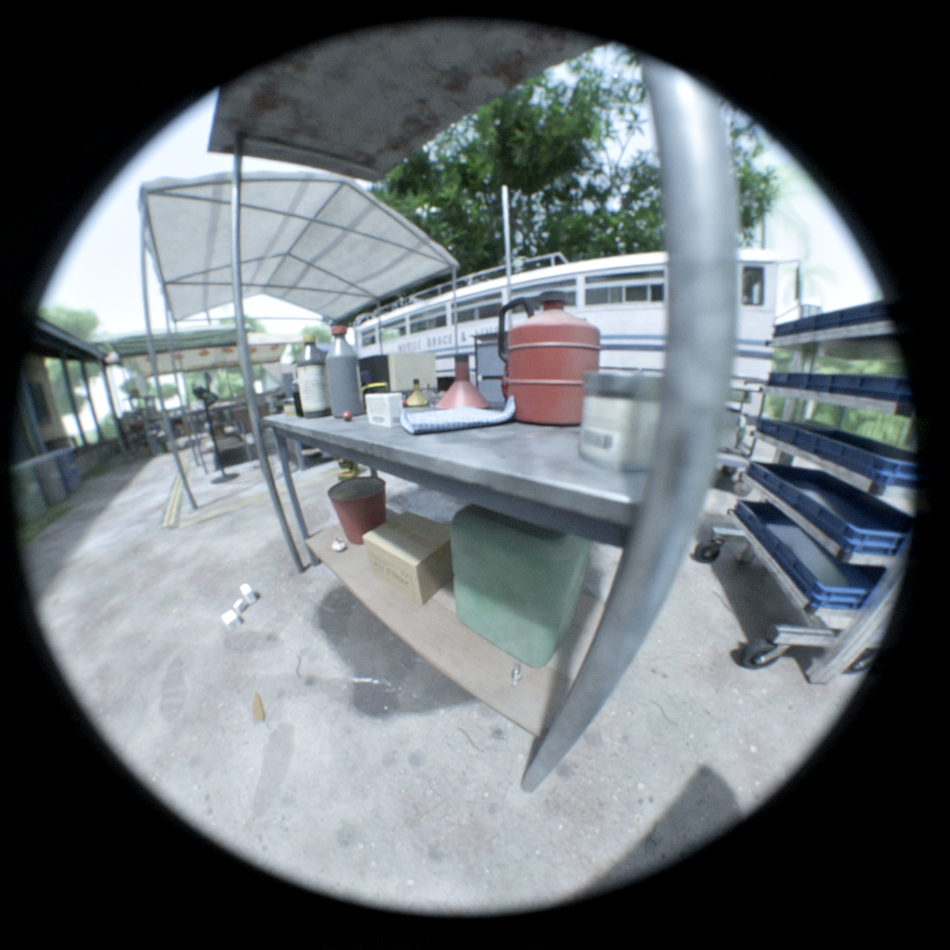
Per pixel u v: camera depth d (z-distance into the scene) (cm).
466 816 32.7
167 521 144.1
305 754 42.0
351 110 52.9
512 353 43.2
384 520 110.6
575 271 339.1
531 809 33.1
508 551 48.6
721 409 9.2
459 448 31.2
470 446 31.9
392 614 71.9
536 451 29.0
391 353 307.2
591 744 44.5
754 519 72.5
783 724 32.2
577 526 24.2
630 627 14.4
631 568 14.0
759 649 46.9
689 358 9.2
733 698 44.1
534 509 26.9
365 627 83.2
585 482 20.2
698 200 6.5
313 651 71.7
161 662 54.0
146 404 339.7
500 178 470.1
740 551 93.2
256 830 24.0
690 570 96.3
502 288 424.9
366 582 84.8
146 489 207.3
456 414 50.3
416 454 30.7
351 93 45.5
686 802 26.8
